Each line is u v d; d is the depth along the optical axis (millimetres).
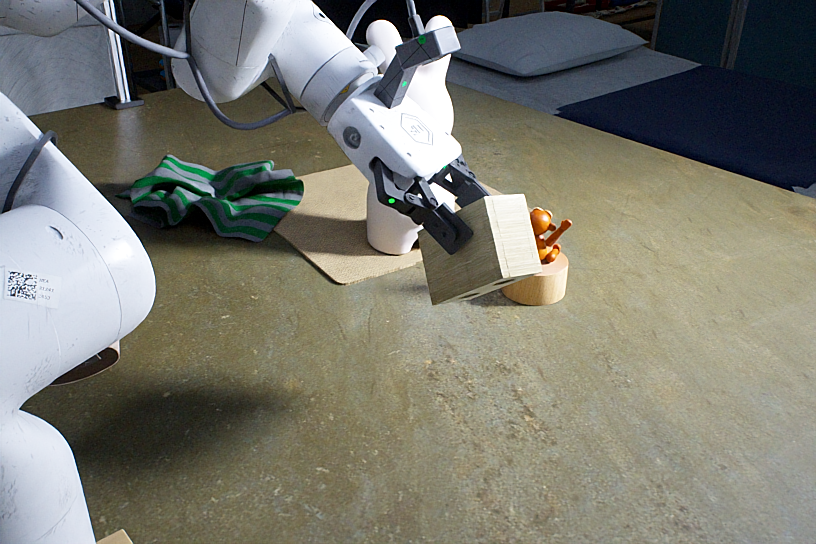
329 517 682
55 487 453
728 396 830
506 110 1652
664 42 3957
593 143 1484
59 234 439
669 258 1092
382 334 926
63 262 430
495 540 662
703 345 911
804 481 725
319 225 1167
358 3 3738
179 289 1013
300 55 736
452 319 955
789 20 3331
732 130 1948
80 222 449
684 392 835
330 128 743
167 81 2930
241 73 705
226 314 962
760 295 1008
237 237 1140
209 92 714
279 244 1122
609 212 1221
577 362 880
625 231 1164
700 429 785
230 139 1491
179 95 1727
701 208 1235
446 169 782
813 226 1181
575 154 1434
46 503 448
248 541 659
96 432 776
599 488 714
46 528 453
